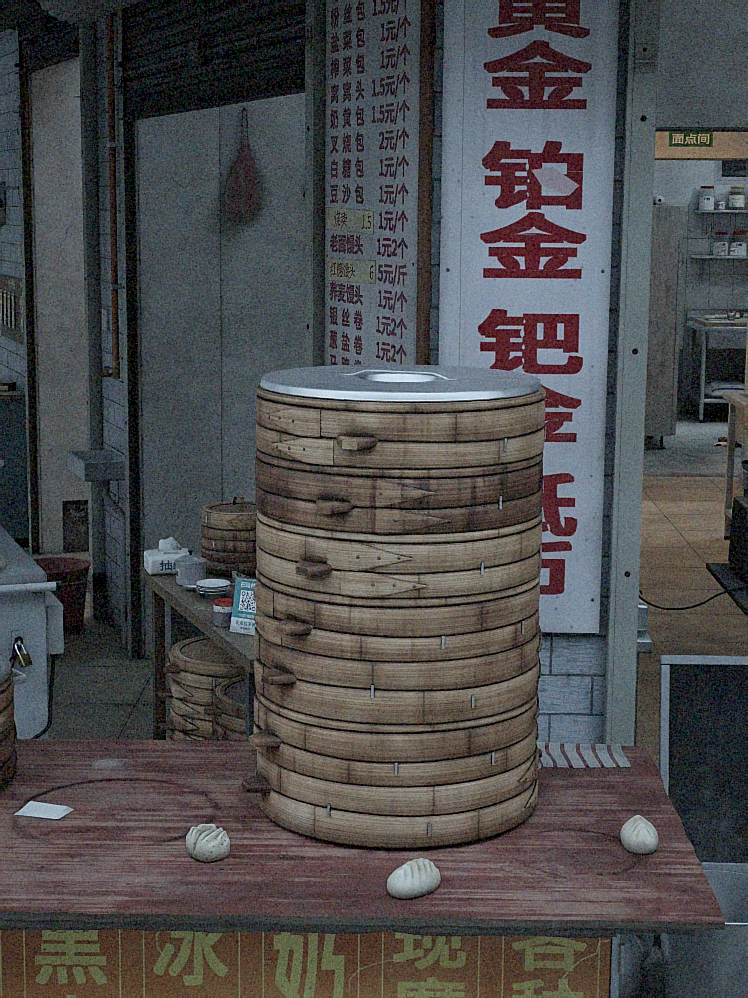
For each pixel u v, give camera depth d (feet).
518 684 9.993
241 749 11.612
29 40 26.313
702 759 13.984
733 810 13.985
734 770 13.982
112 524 23.904
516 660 9.945
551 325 13.093
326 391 9.502
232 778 11.030
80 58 23.403
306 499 9.644
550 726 13.696
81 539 29.280
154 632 15.712
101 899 9.116
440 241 13.002
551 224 12.968
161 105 19.742
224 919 8.936
